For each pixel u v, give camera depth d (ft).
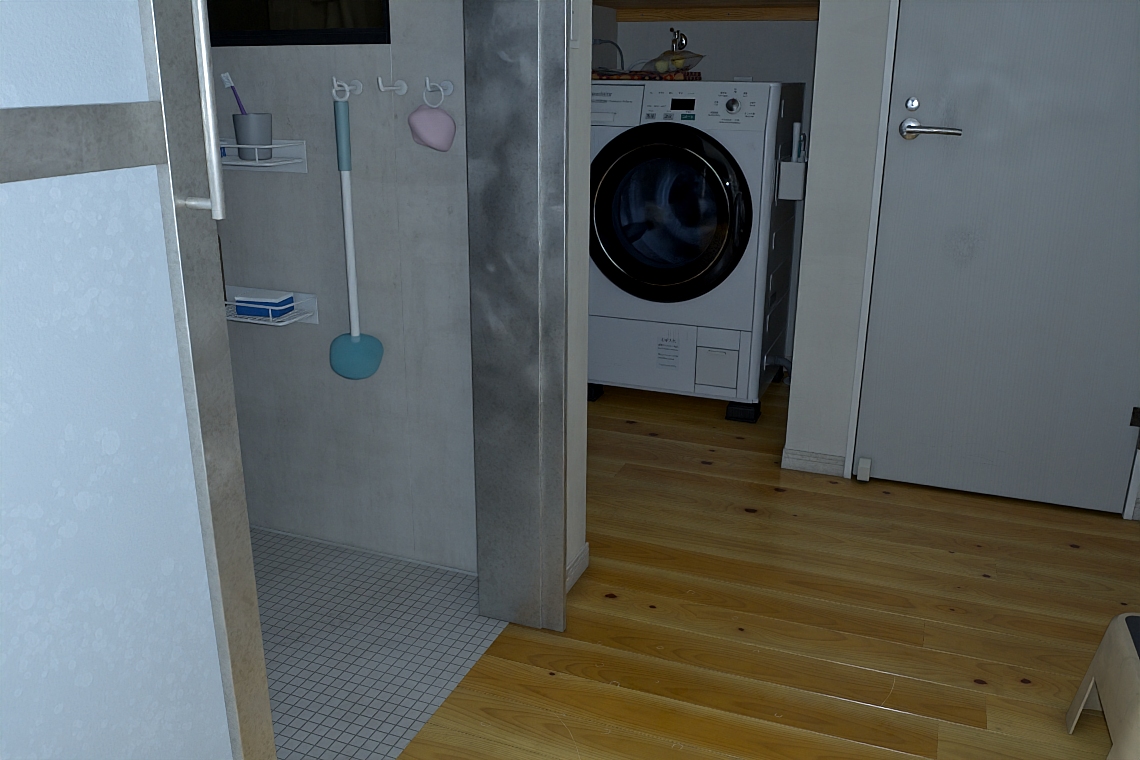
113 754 2.665
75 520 2.453
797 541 7.288
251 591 3.102
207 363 2.785
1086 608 6.357
